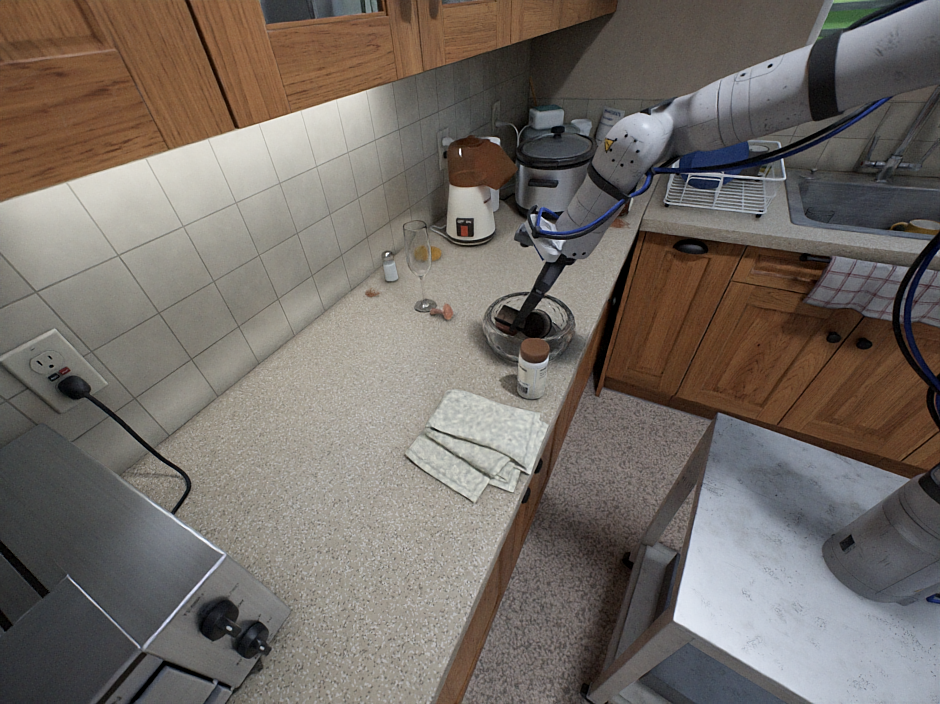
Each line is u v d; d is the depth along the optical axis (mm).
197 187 662
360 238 1052
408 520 585
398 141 1078
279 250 839
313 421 742
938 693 488
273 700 443
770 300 1275
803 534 633
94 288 578
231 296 772
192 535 387
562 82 1691
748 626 550
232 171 706
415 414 736
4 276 496
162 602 344
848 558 563
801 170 1472
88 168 297
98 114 294
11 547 392
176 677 355
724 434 780
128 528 398
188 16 325
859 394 1321
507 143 1711
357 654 469
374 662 462
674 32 1432
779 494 684
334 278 1008
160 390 703
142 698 331
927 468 1361
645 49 1498
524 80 1683
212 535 591
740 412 1578
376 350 882
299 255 889
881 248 1038
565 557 1377
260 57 384
